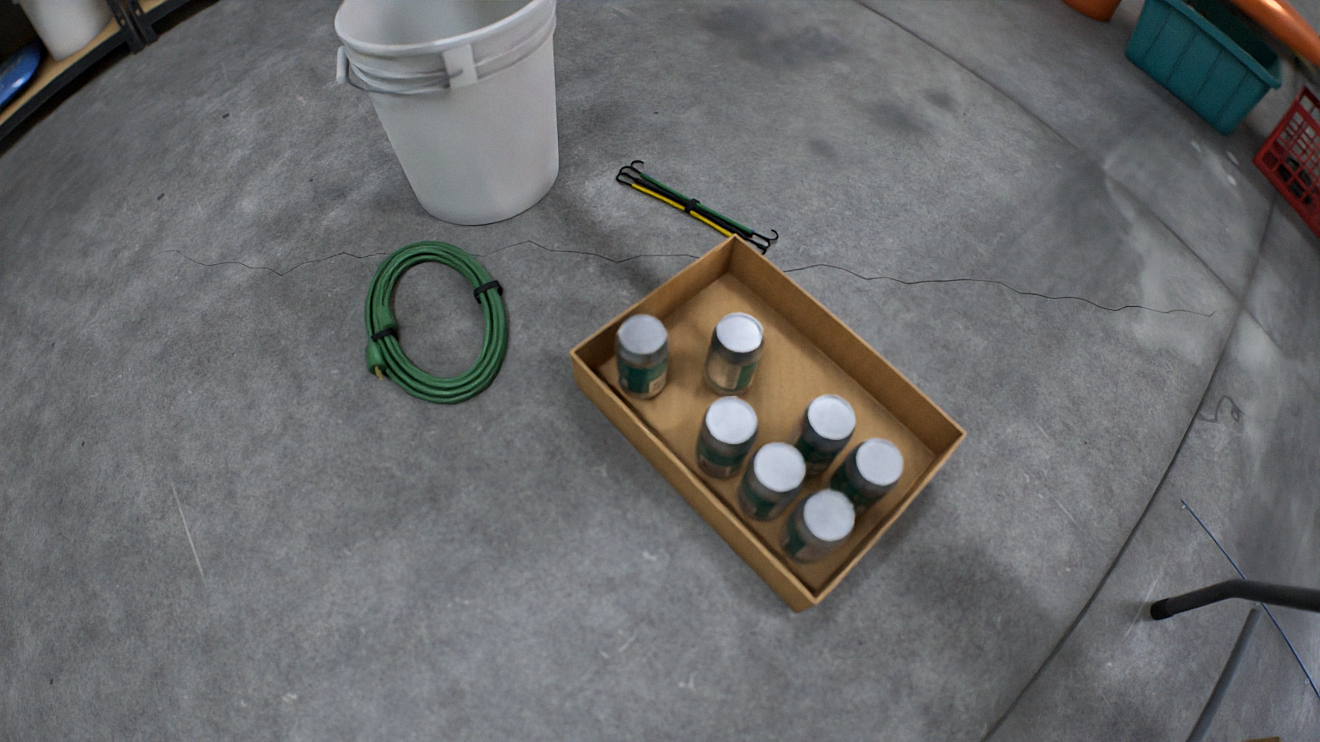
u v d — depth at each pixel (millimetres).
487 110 770
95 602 659
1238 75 1103
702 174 1039
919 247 978
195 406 813
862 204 1019
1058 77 1287
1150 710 626
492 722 640
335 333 876
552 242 960
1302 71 1810
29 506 714
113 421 795
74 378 829
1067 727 627
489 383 839
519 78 762
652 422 813
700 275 871
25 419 786
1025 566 731
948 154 1098
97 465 758
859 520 755
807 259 956
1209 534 729
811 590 714
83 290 920
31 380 824
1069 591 713
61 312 896
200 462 771
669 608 709
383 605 697
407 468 781
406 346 868
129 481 750
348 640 674
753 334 738
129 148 1118
